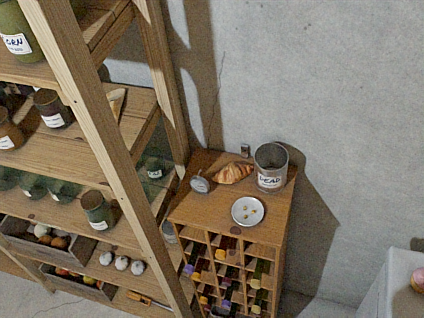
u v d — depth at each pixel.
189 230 1.203
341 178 1.168
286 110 1.030
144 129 1.017
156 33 0.905
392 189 1.133
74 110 0.705
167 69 1.001
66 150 0.979
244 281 1.307
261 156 1.138
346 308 1.850
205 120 1.164
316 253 1.563
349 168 1.123
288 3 0.804
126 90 1.100
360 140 1.028
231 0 0.840
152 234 1.094
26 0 0.540
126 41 1.025
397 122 0.945
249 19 0.861
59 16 0.582
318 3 0.784
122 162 0.851
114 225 1.196
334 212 1.311
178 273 1.529
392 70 0.844
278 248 1.034
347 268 1.576
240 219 1.074
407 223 1.231
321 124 1.029
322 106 0.981
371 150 1.042
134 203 0.945
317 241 1.490
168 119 1.108
